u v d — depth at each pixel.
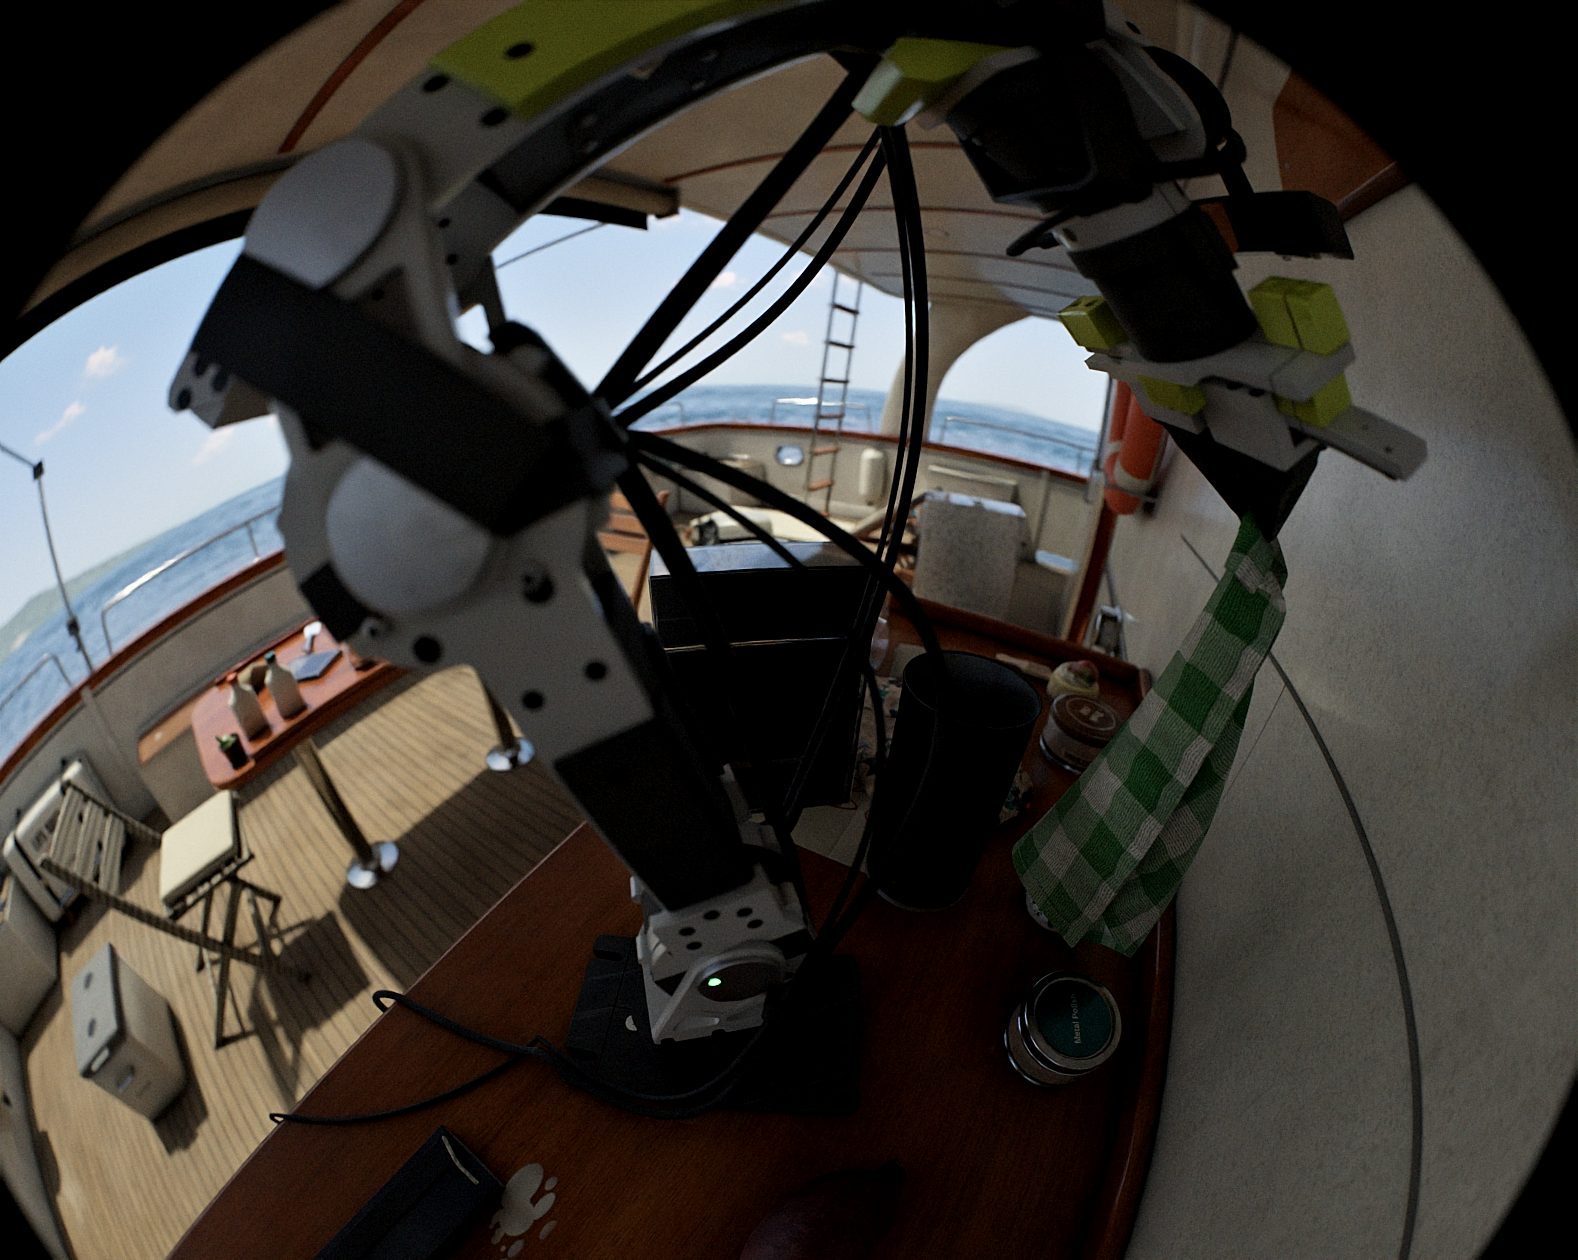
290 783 1.838
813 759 0.308
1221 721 0.199
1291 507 0.135
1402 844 0.121
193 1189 0.499
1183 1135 0.213
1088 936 0.396
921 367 0.234
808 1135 0.302
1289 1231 0.081
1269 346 0.082
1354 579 0.186
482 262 0.100
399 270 0.060
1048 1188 0.254
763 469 4.944
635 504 0.178
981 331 2.985
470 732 2.134
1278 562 0.165
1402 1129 0.055
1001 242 1.390
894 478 0.285
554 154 0.068
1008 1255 0.220
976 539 2.153
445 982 0.373
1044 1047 0.300
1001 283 2.052
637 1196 0.263
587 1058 0.339
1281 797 0.264
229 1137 0.693
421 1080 0.304
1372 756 0.159
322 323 0.057
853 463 4.477
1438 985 0.070
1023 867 0.338
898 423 4.048
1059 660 0.818
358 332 0.062
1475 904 0.062
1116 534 1.463
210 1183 0.549
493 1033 0.345
